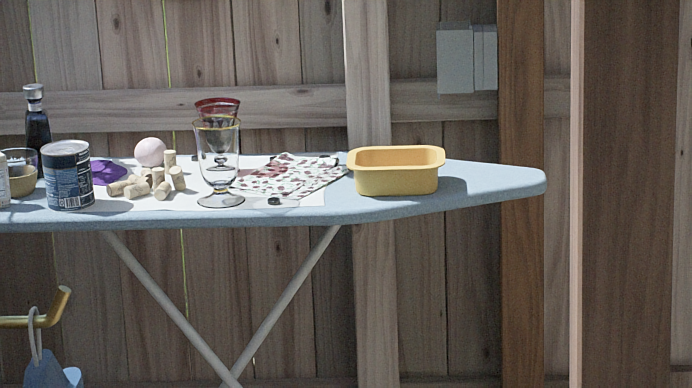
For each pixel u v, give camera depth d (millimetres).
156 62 3398
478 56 3238
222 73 3398
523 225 3339
